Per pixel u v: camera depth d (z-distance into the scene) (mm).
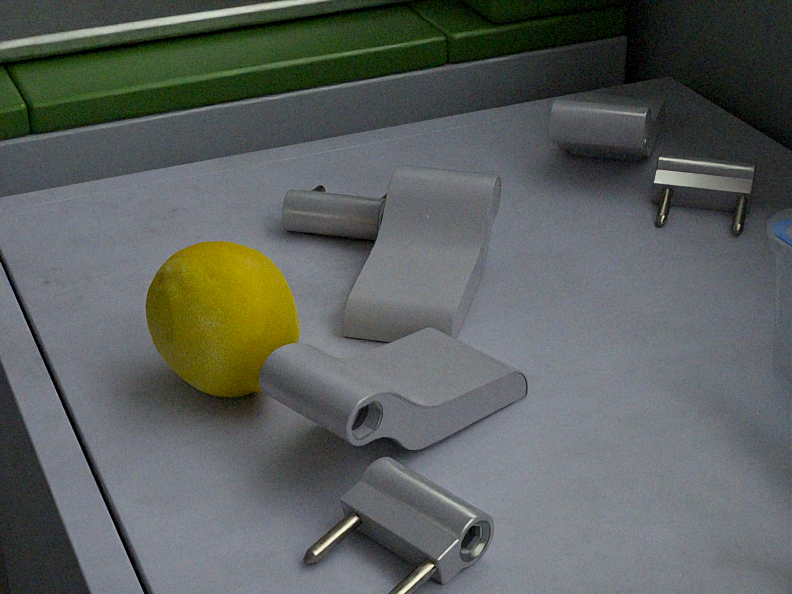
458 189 715
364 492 551
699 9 925
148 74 879
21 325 692
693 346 666
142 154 884
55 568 625
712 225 768
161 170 834
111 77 876
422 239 708
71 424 638
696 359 656
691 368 650
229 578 534
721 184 776
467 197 712
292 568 538
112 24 909
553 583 529
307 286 718
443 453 598
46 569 664
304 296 709
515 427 613
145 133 879
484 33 940
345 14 967
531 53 961
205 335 602
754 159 837
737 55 898
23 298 711
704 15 921
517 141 863
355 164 838
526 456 595
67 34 897
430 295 673
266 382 582
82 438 614
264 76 893
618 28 978
